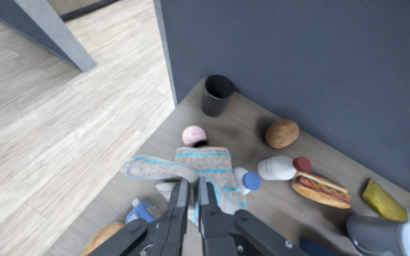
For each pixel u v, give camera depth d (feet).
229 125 1.288
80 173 3.281
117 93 4.364
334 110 1.092
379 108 0.918
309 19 0.752
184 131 1.066
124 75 4.704
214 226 0.222
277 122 1.217
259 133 1.314
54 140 3.471
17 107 3.631
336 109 1.077
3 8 3.524
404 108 0.848
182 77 1.823
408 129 0.928
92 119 3.871
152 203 0.913
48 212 2.885
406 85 0.761
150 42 5.630
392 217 1.140
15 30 4.633
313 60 0.895
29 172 3.106
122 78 4.637
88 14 5.631
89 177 3.282
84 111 3.924
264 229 0.221
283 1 0.749
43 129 3.528
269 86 1.229
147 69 5.005
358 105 0.971
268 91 1.279
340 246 1.023
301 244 0.959
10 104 3.630
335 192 1.039
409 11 0.576
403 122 0.910
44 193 3.002
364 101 0.931
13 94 3.751
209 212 0.248
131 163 0.388
